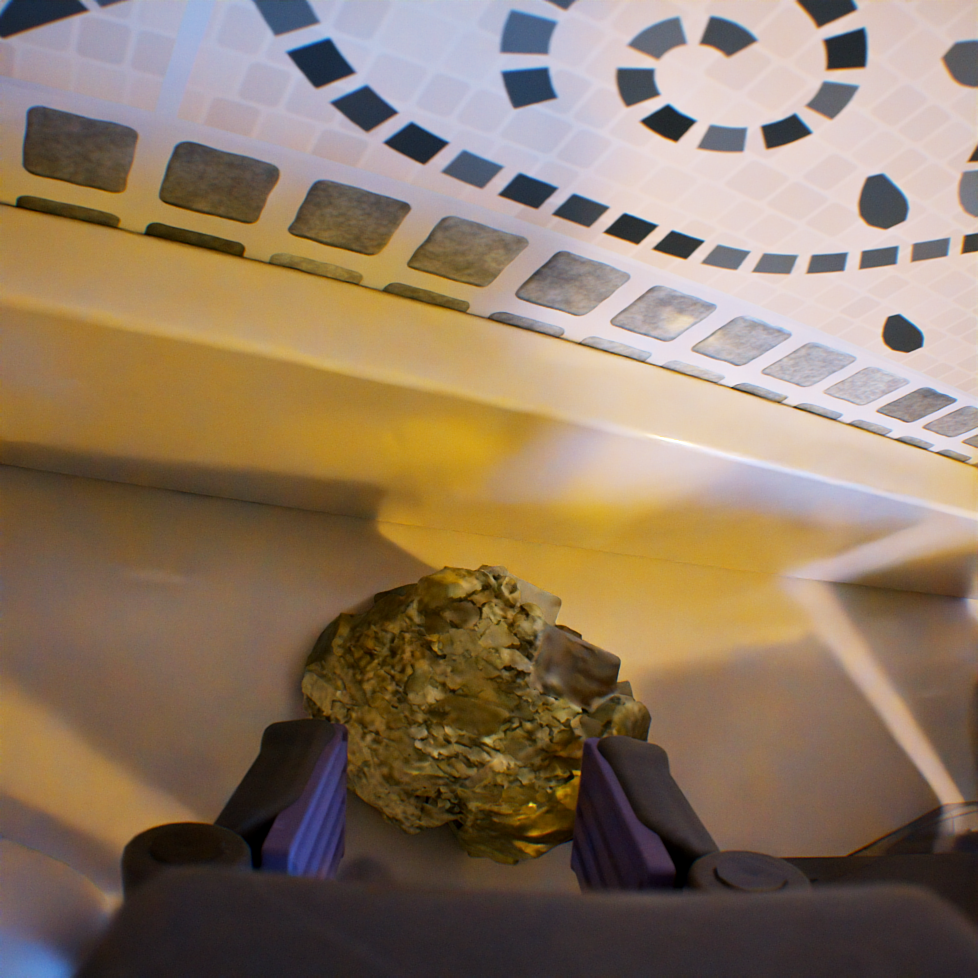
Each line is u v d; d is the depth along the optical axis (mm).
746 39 95
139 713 169
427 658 165
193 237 131
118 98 102
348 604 200
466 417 155
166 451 166
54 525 173
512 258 140
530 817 170
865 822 259
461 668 164
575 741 163
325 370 138
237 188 120
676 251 138
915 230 130
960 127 107
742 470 183
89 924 97
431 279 145
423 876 186
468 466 177
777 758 249
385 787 167
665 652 241
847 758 264
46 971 86
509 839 174
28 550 168
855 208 126
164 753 169
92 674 167
